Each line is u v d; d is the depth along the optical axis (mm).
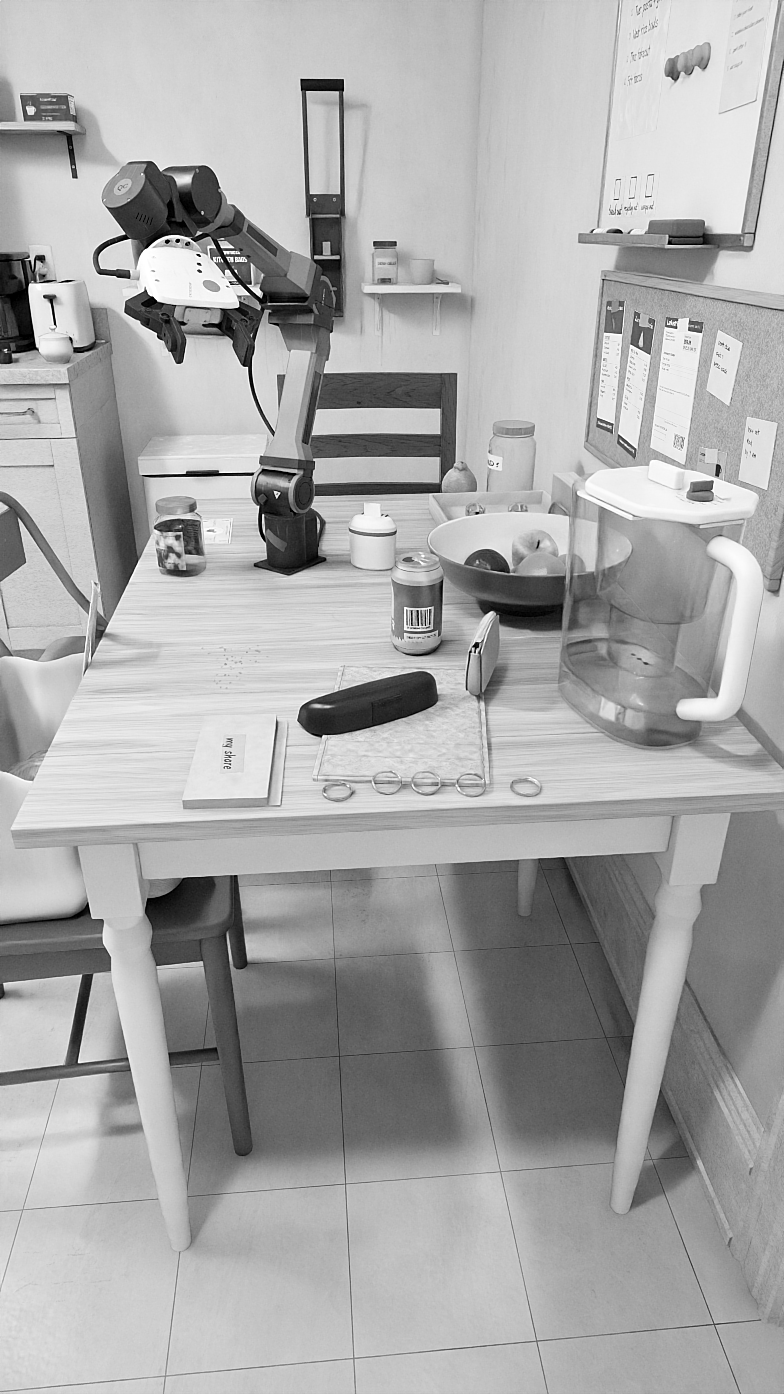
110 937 964
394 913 1839
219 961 1181
